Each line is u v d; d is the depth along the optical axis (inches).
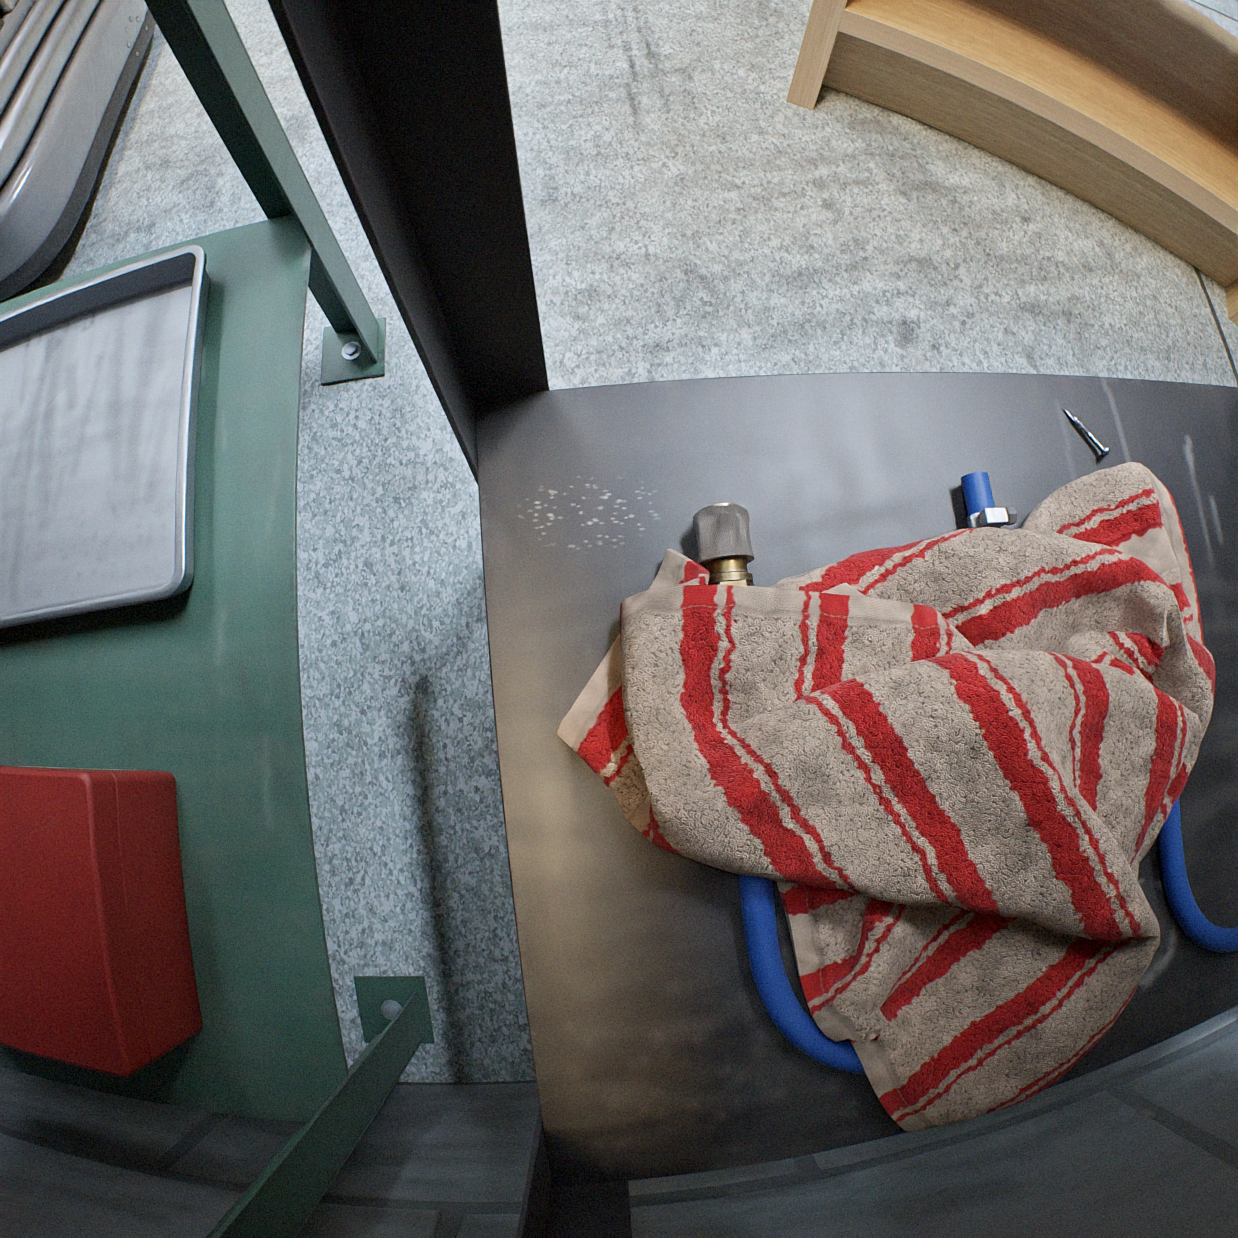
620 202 26.48
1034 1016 11.40
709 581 13.42
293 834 15.90
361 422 24.92
